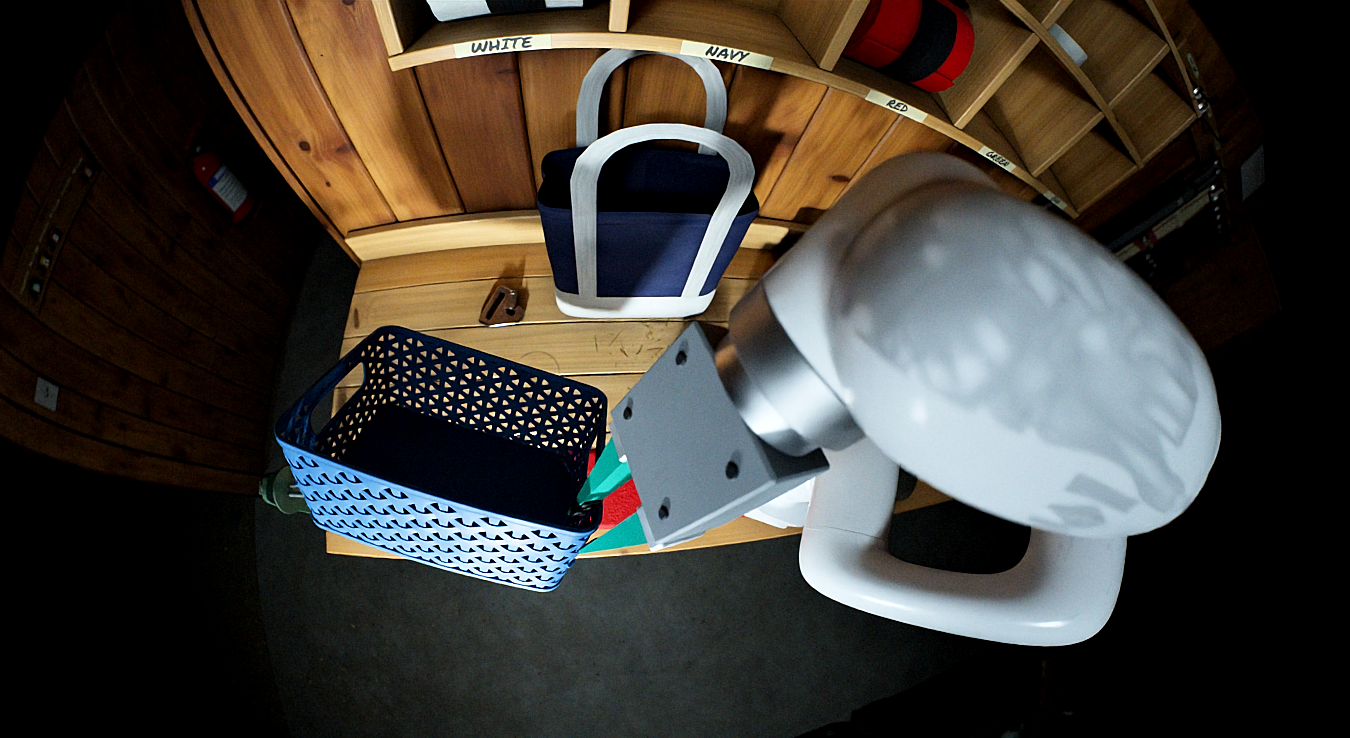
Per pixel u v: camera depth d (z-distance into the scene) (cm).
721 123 36.2
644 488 18.7
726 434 14.7
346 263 143.2
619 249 42.1
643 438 18.8
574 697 116.2
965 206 5.1
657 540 17.8
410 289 55.2
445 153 40.5
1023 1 8.9
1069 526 6.1
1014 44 13.1
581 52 30.1
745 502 14.7
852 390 7.6
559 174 40.7
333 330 134.9
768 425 13.4
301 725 86.6
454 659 112.8
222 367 90.0
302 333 131.8
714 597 133.2
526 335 56.2
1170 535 131.0
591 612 125.7
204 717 62.4
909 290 5.6
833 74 21.9
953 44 16.5
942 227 5.3
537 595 124.4
